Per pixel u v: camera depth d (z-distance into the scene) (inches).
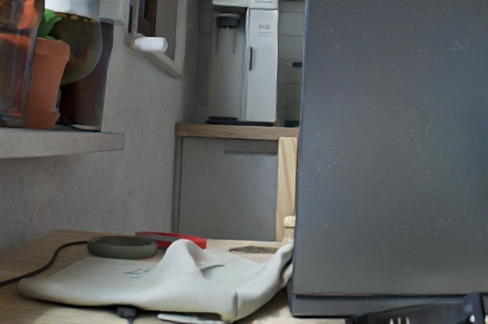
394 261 17.75
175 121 85.10
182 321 16.75
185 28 92.65
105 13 43.53
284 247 21.02
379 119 17.28
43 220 32.91
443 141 17.34
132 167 57.00
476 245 17.70
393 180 17.47
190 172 84.55
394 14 16.96
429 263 17.76
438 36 17.02
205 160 84.88
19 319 15.73
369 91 17.19
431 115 17.26
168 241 28.49
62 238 28.84
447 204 17.55
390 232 17.65
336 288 17.85
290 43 110.72
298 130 84.20
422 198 17.53
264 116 89.09
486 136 17.33
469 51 17.07
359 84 17.17
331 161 17.41
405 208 17.56
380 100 17.22
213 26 96.04
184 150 85.11
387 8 16.94
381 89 17.19
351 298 17.94
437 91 17.19
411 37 17.03
